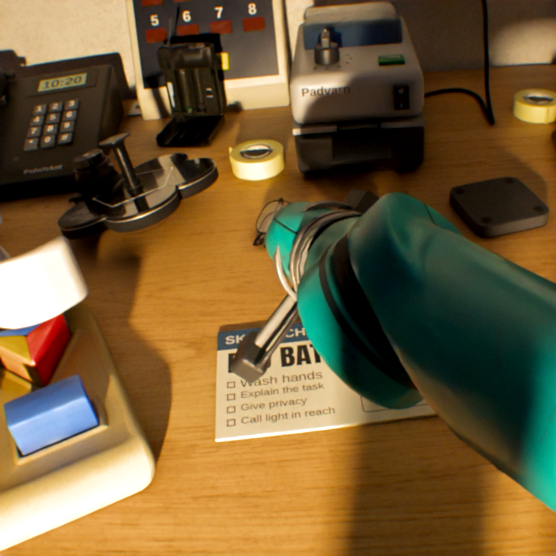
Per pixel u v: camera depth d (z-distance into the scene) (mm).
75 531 354
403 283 228
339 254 261
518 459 183
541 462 174
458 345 203
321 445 388
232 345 463
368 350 242
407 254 231
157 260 560
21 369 436
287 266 374
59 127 716
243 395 424
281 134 735
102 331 492
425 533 334
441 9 810
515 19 815
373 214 248
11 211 660
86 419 387
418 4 807
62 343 461
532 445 177
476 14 813
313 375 432
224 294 514
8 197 675
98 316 507
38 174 672
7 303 441
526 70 830
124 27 825
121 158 584
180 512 359
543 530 326
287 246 370
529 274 216
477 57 849
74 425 385
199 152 720
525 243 528
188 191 573
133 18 763
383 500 353
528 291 202
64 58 850
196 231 591
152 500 367
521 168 626
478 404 194
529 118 704
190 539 345
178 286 528
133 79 870
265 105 801
